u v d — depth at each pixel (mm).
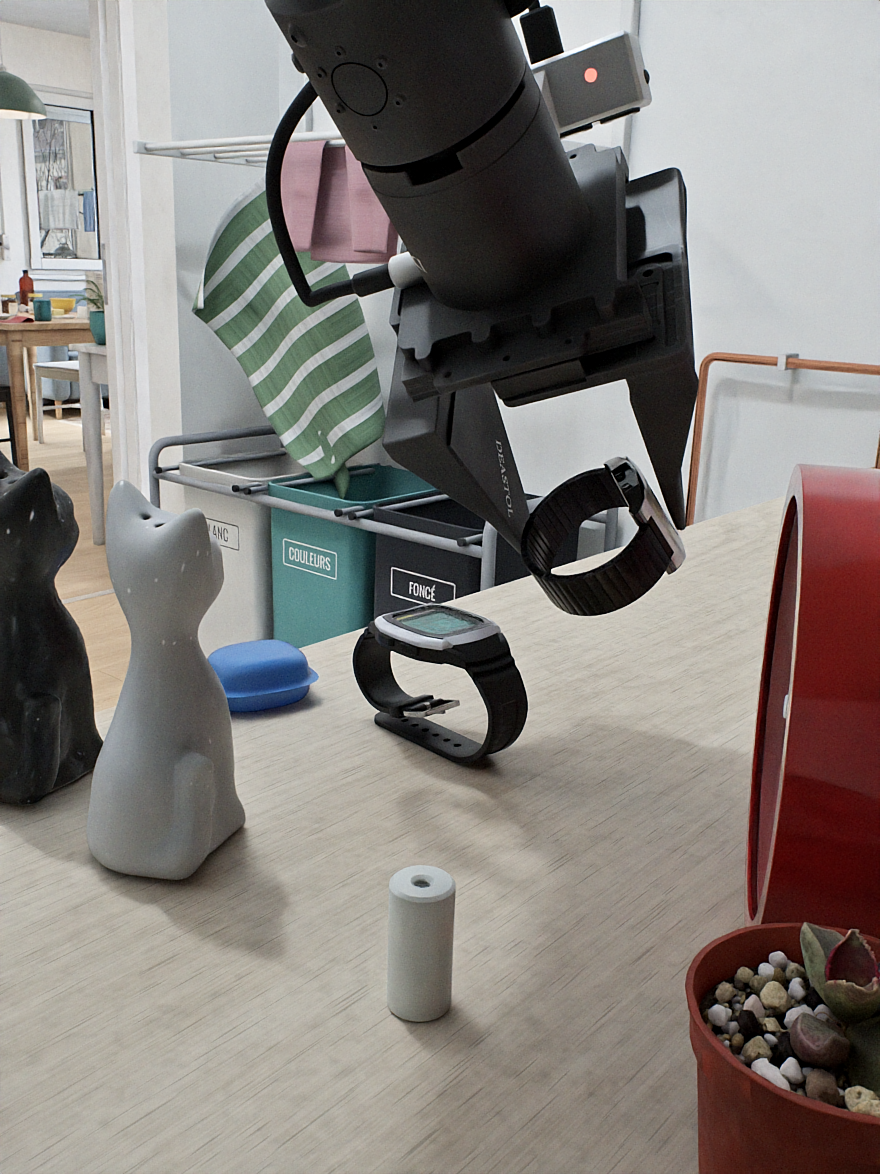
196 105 1964
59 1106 236
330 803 372
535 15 396
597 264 336
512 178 313
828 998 193
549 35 397
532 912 313
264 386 1963
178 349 2043
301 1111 237
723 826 365
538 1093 245
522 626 560
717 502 1661
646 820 367
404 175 310
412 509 1777
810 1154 180
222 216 1860
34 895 313
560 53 398
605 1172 224
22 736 355
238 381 2162
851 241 1460
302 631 1858
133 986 276
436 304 359
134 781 313
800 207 1495
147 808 314
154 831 316
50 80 7544
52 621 364
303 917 307
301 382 1918
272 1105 238
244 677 436
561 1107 241
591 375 335
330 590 1791
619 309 328
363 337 1910
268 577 1932
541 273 337
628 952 296
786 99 1480
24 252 7661
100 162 3339
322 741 419
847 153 1442
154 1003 270
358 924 304
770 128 1501
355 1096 242
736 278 1574
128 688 319
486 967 288
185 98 1944
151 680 316
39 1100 238
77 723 379
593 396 1768
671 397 340
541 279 339
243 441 2203
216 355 2110
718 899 322
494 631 403
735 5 1500
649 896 323
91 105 7786
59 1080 244
